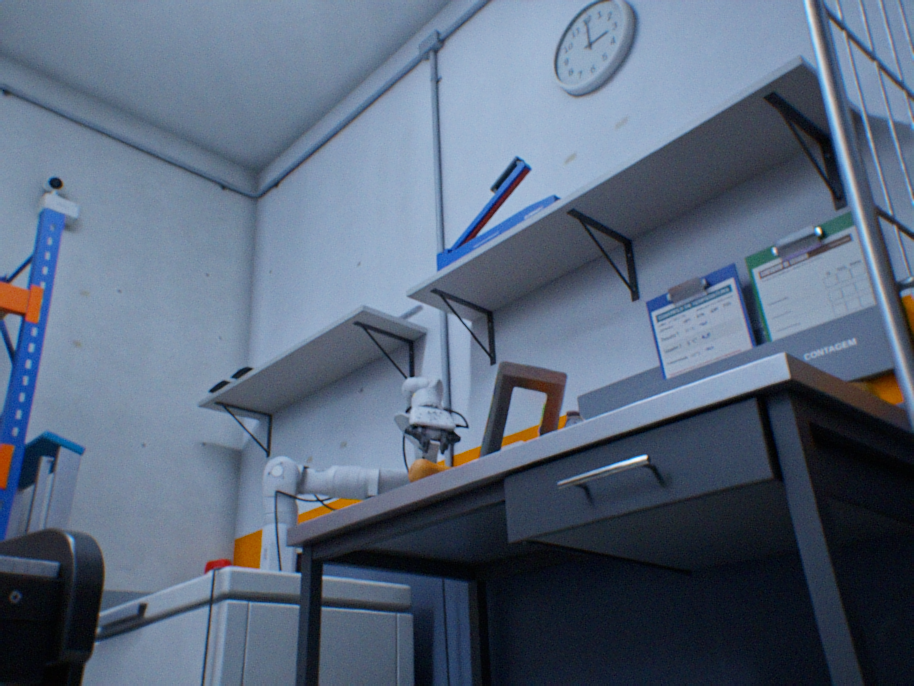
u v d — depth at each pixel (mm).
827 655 1075
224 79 3480
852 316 1738
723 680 1769
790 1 2083
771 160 1966
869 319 1713
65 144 3412
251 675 1993
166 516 3172
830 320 1767
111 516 3043
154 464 3205
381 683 2219
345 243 3296
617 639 1966
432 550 2052
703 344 1959
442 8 3194
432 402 2041
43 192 3283
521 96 2729
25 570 1435
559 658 2068
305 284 3442
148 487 3162
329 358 2915
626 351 2152
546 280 2405
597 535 1473
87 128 3501
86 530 2975
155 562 3092
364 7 3178
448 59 3090
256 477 3327
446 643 2278
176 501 3215
